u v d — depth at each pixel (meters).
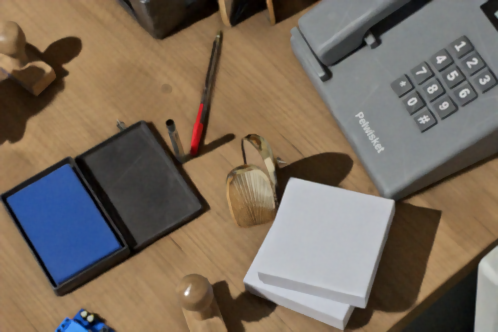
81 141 1.197
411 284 1.090
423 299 1.083
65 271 1.116
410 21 1.165
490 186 1.127
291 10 1.244
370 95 1.153
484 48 1.129
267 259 1.061
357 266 1.049
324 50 1.153
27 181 1.164
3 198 1.163
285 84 1.203
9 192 1.162
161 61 1.231
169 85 1.216
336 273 1.048
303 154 1.164
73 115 1.212
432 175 1.117
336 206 1.078
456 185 1.131
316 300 1.065
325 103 1.179
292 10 1.243
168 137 1.188
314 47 1.157
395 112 1.138
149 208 1.150
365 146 1.136
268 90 1.201
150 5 1.192
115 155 1.181
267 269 1.056
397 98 1.142
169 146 1.183
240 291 1.104
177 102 1.206
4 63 1.225
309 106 1.188
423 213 1.121
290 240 1.067
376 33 1.173
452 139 1.109
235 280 1.110
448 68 1.135
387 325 1.074
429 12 1.162
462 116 1.114
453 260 1.096
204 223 1.140
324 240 1.064
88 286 1.122
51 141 1.200
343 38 1.150
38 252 1.129
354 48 1.168
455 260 1.096
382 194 1.123
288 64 1.213
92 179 1.172
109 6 1.270
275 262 1.059
